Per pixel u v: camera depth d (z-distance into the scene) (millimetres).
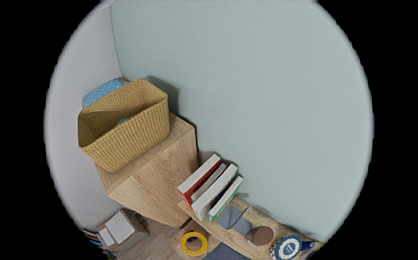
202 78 307
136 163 320
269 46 170
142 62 471
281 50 161
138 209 373
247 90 245
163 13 256
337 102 135
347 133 137
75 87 530
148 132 312
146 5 268
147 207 413
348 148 142
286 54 159
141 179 328
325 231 248
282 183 309
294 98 188
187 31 251
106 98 340
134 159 322
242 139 329
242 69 227
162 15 262
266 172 331
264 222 441
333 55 106
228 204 513
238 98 270
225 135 367
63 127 531
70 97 522
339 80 117
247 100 258
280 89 198
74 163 676
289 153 250
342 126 142
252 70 215
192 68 310
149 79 505
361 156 119
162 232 1469
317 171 214
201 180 389
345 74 105
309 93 165
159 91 335
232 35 198
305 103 178
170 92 443
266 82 209
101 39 525
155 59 396
